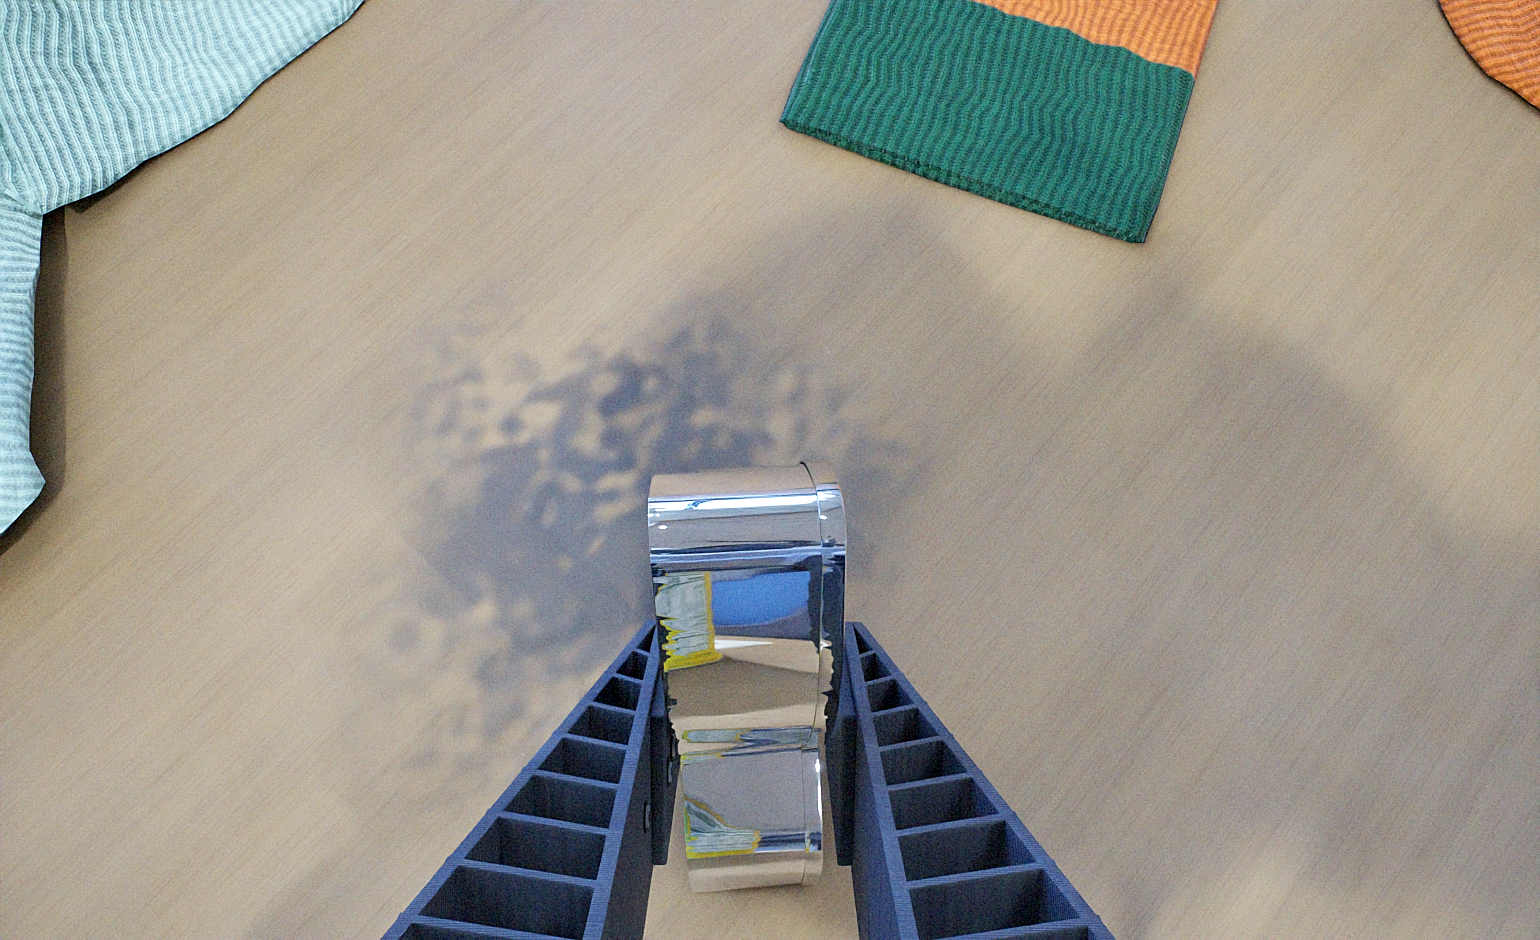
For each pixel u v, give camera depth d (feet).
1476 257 0.895
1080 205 0.887
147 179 0.880
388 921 0.709
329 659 0.762
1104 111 0.917
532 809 0.464
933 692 0.768
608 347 0.845
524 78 0.923
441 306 0.852
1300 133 0.929
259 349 0.836
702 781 0.641
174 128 0.883
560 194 0.888
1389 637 0.790
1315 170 0.917
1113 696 0.771
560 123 0.909
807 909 0.720
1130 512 0.815
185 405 0.819
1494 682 0.782
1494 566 0.810
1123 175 0.897
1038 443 0.830
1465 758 0.764
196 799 0.730
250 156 0.890
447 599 0.776
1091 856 0.736
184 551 0.784
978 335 0.858
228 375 0.828
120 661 0.757
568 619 0.776
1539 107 0.938
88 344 0.833
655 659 0.574
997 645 0.780
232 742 0.742
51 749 0.737
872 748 0.487
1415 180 0.917
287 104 0.907
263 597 0.775
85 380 0.823
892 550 0.800
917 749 0.492
